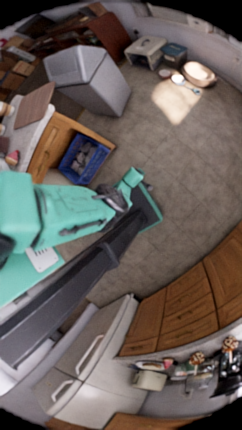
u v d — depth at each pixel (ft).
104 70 1.801
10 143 1.665
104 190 0.899
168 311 2.780
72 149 3.505
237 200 2.819
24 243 0.417
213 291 2.020
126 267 4.833
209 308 1.757
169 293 3.449
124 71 2.925
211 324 1.401
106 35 1.324
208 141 2.790
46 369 2.358
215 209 3.195
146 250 4.367
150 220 3.286
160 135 3.320
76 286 0.960
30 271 0.629
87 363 2.030
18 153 1.606
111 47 1.968
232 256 2.190
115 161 4.061
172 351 1.460
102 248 1.490
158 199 3.839
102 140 2.959
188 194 3.449
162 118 3.131
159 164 3.573
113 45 1.890
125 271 4.894
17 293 0.503
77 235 0.732
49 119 1.475
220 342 1.005
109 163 4.153
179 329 1.932
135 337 2.750
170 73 2.305
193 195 3.394
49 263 0.750
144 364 1.719
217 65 1.173
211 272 2.533
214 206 3.191
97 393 1.244
